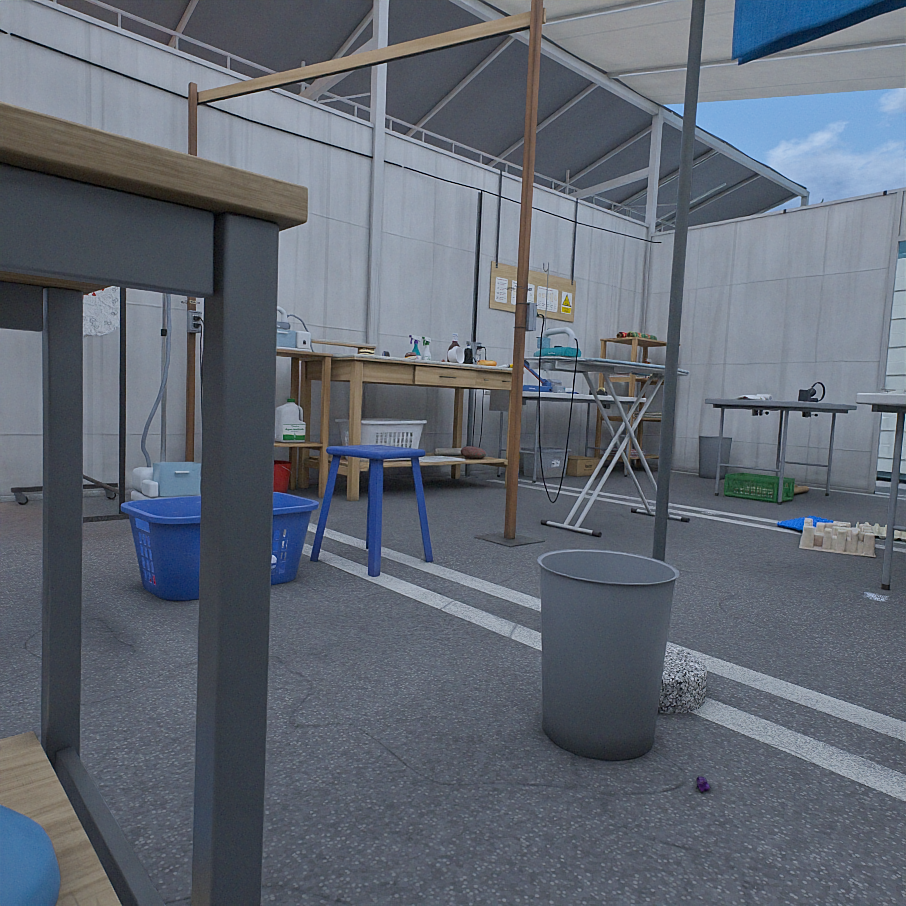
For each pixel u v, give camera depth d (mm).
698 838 1041
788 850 1026
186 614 1952
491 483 5339
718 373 6789
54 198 349
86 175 348
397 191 5150
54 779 712
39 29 3591
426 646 1778
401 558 2727
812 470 6146
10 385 3626
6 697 1407
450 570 2570
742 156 8485
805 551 3240
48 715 794
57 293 763
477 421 5906
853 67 5432
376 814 1062
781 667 1751
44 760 746
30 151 324
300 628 1873
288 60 5873
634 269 7252
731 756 1290
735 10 1385
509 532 3167
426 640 1822
